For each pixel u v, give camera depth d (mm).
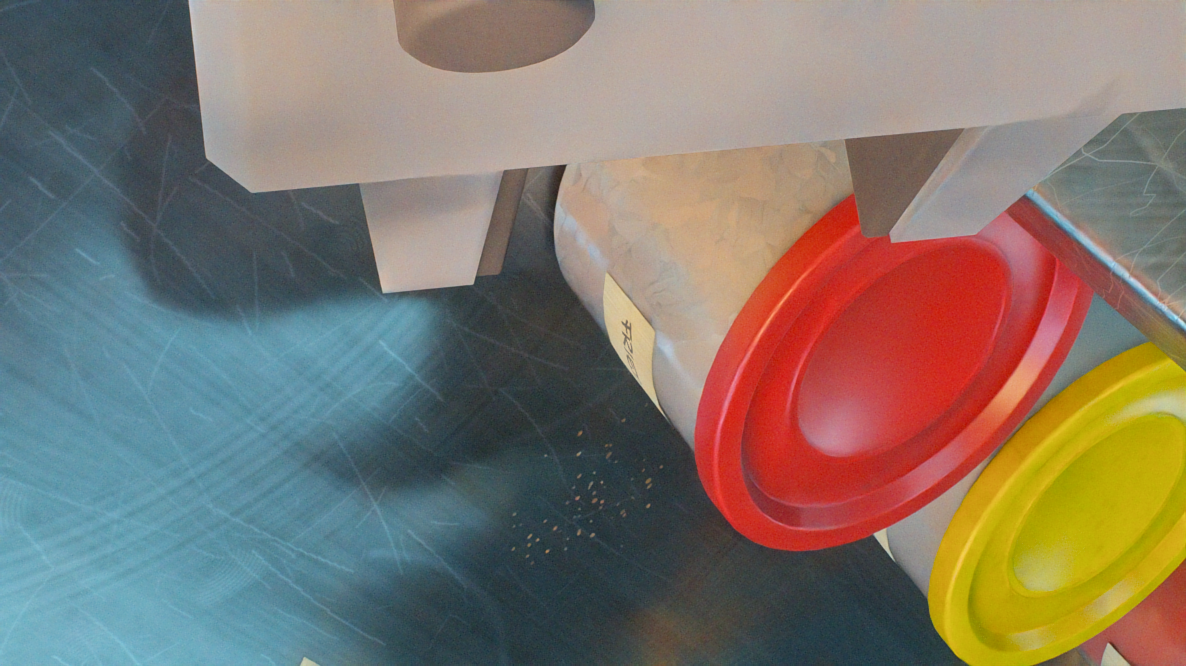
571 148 84
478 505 630
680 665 740
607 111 81
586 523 664
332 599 620
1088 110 88
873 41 78
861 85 82
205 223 513
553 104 80
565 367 615
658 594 707
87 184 488
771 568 735
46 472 533
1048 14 78
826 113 84
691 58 77
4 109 465
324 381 566
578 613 689
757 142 86
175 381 538
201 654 604
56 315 506
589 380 624
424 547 629
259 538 588
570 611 686
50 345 510
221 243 520
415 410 592
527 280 585
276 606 609
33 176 479
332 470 588
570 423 631
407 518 617
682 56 77
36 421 522
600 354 620
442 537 630
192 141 497
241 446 564
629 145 85
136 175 494
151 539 566
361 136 80
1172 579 726
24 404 516
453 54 70
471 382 597
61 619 566
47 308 503
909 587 792
